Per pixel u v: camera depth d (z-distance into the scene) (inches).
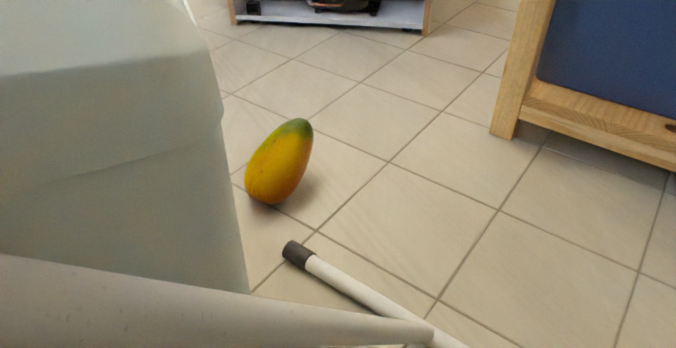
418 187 29.54
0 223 9.95
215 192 12.24
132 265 12.35
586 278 23.88
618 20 26.47
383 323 13.28
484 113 35.86
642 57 26.82
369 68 41.86
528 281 23.84
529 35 28.05
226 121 35.83
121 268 12.25
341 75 41.01
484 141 33.10
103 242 11.44
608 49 27.74
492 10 51.92
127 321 4.57
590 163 31.00
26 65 8.32
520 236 26.19
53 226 10.54
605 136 28.70
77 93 8.84
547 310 22.51
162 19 9.32
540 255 25.11
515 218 27.38
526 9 27.30
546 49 30.14
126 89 9.20
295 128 26.56
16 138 8.85
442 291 23.62
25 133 8.86
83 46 8.64
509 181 29.78
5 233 10.16
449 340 20.39
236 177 30.71
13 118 8.61
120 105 9.33
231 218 13.54
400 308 21.76
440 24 49.13
